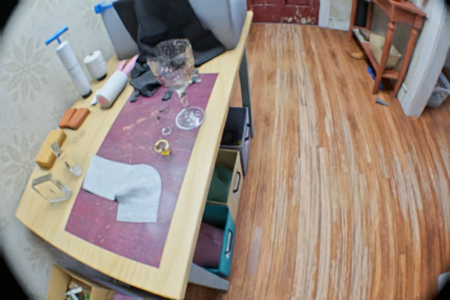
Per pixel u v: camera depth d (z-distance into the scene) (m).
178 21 0.583
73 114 0.556
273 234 1.038
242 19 0.725
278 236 1.028
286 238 1.016
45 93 0.504
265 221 1.085
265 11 2.359
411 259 0.790
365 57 1.834
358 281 0.809
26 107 0.436
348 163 1.219
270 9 2.326
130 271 0.299
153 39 0.606
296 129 1.420
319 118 1.455
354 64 1.816
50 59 0.497
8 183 0.373
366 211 1.024
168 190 0.387
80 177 0.426
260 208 1.132
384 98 1.513
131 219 0.355
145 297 0.699
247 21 0.793
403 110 1.415
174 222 0.350
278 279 0.895
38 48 0.438
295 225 1.050
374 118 1.401
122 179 0.408
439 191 0.971
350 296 0.771
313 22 2.340
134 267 0.303
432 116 1.340
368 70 1.704
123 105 0.555
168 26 0.602
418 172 1.088
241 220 1.104
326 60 1.876
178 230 0.341
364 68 1.771
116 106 0.560
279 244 1.002
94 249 0.323
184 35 0.624
